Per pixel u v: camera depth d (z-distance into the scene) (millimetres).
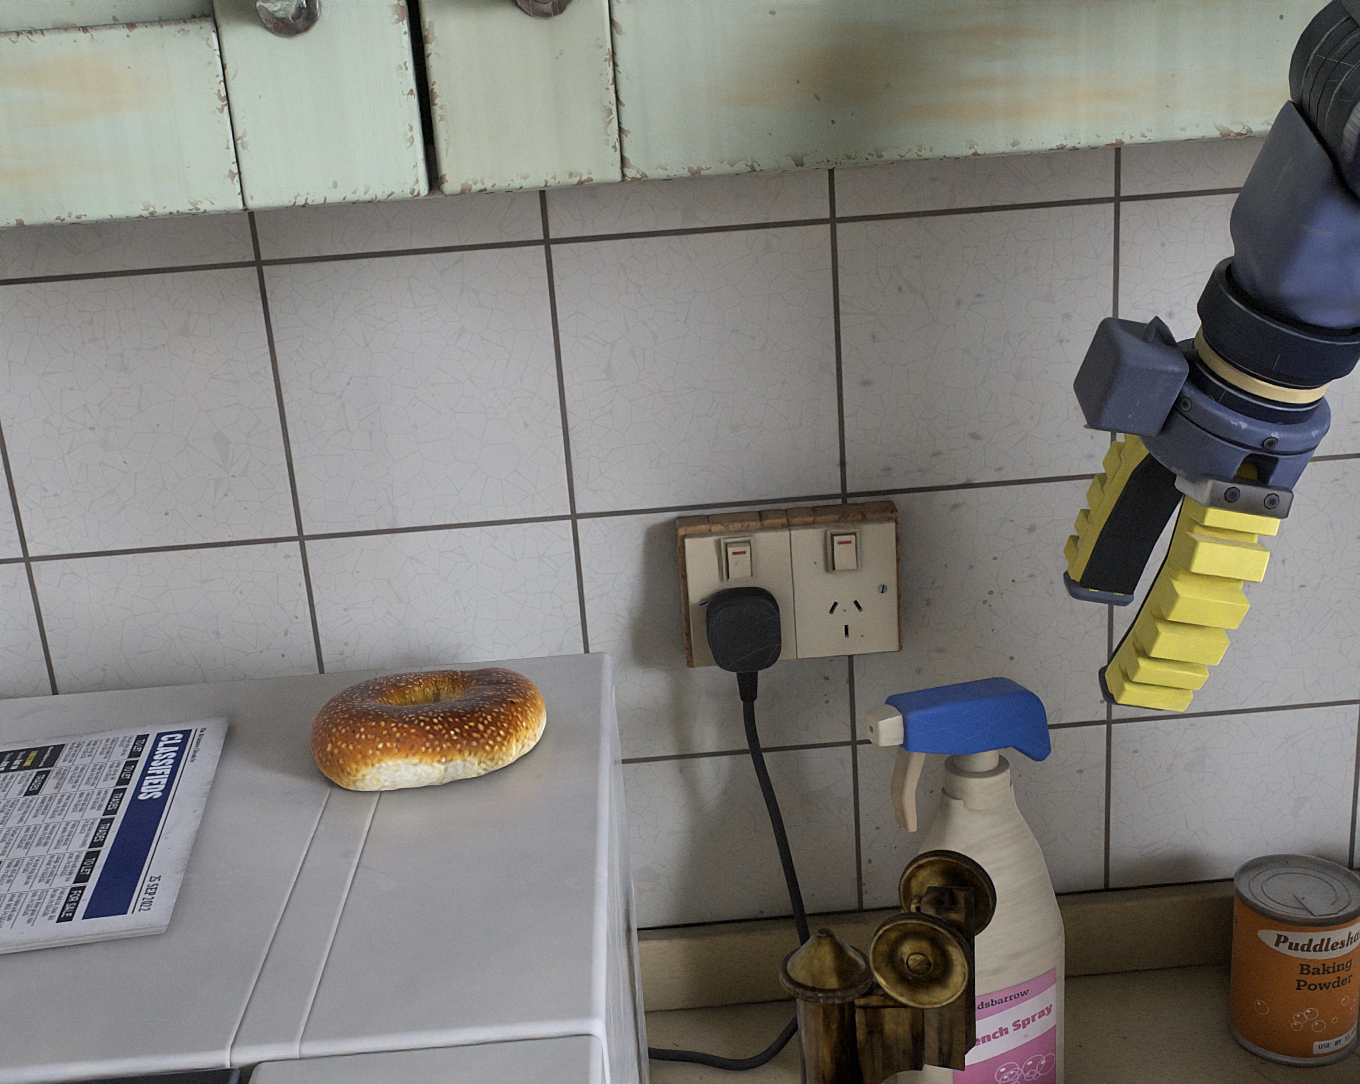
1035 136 515
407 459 864
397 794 666
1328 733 941
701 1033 942
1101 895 964
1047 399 869
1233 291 428
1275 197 409
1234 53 510
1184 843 960
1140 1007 937
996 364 862
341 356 845
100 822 647
